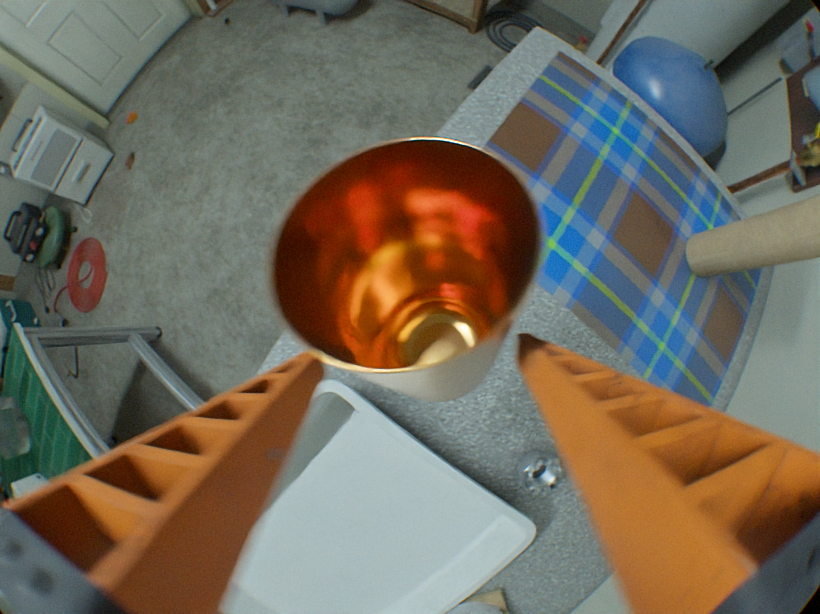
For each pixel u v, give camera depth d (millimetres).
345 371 356
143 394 1276
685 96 490
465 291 176
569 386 61
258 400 68
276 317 1278
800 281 274
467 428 349
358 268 142
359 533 341
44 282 1334
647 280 350
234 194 1313
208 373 1273
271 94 1339
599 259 354
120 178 1345
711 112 481
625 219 355
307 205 105
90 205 1345
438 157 105
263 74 1348
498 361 352
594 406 51
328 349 97
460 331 187
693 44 583
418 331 193
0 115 616
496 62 1320
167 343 1286
